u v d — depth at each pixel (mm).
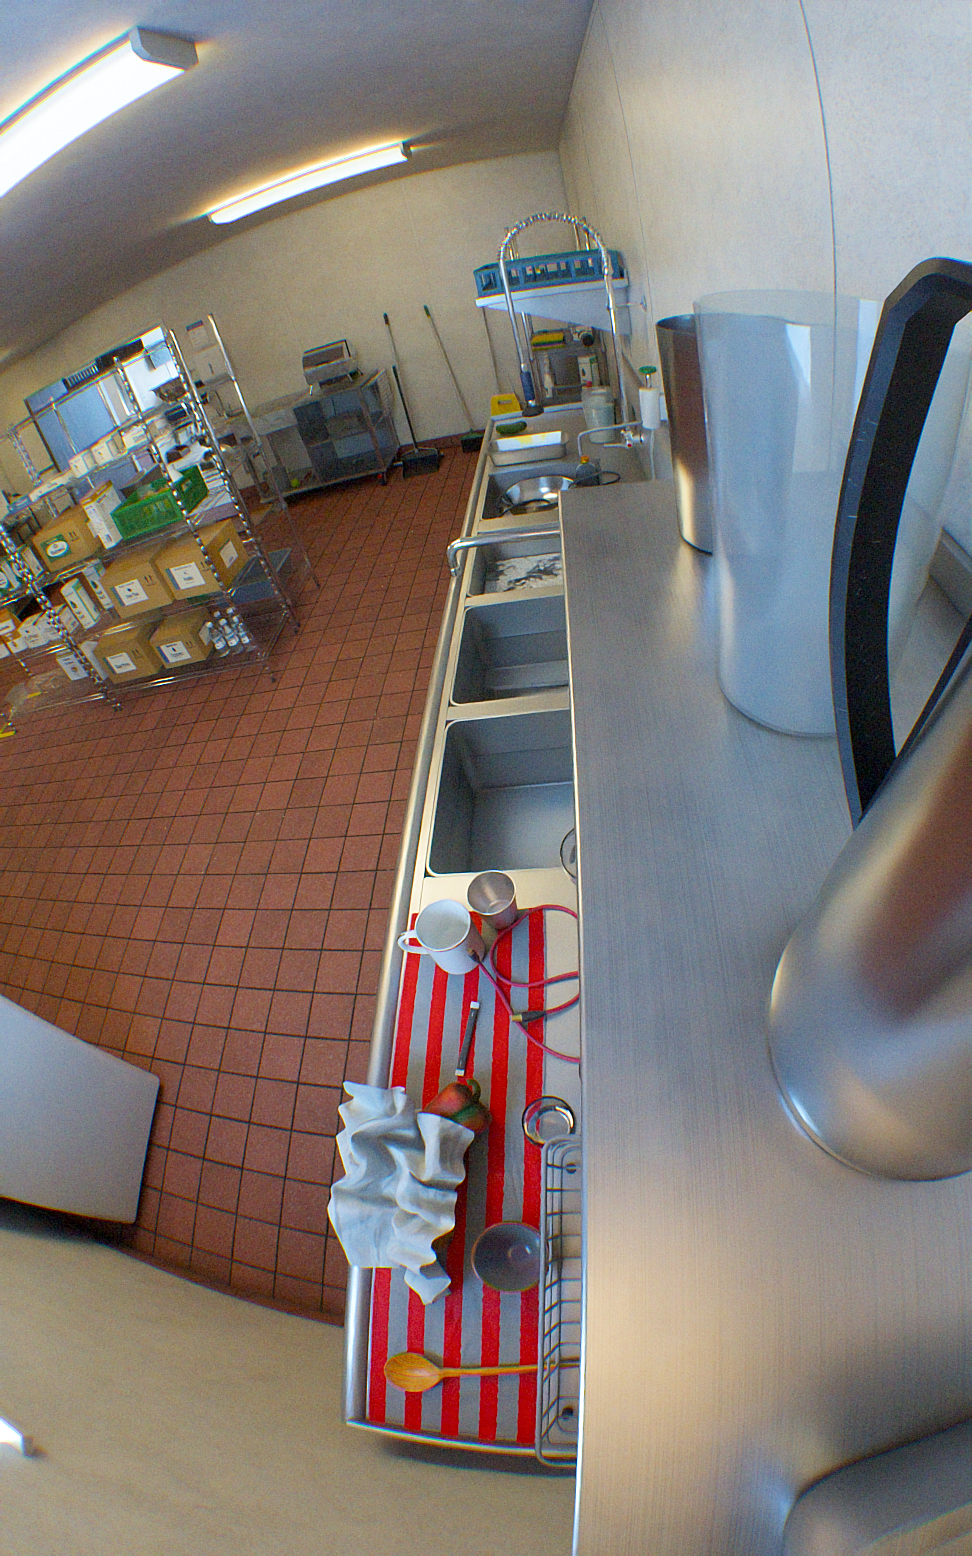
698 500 407
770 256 526
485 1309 526
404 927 925
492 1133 692
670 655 367
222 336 4061
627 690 353
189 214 2069
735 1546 58
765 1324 133
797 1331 127
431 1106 672
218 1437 318
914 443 126
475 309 4059
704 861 269
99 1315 579
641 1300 150
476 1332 503
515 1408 421
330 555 3917
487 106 1664
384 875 2098
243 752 2690
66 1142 1127
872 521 144
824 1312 130
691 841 278
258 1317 927
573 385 3248
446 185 3233
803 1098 171
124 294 3569
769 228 496
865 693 180
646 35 528
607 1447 107
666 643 375
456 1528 220
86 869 2361
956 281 73
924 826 105
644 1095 205
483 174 3168
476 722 1229
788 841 267
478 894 900
